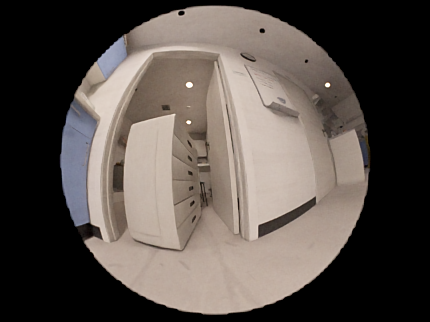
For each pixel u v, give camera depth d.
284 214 0.614
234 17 0.521
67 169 0.171
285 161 0.725
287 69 1.406
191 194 0.871
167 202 0.477
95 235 0.262
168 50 0.780
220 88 0.912
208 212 1.311
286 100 0.964
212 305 0.100
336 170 1.016
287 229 0.526
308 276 0.102
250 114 0.744
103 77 0.448
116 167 1.981
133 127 0.581
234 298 0.126
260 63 1.162
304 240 0.331
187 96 2.376
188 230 0.624
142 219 0.448
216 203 1.245
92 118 0.363
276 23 0.451
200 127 4.098
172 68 1.472
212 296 0.142
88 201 0.318
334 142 1.042
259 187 0.619
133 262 0.239
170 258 0.358
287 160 0.734
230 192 0.728
